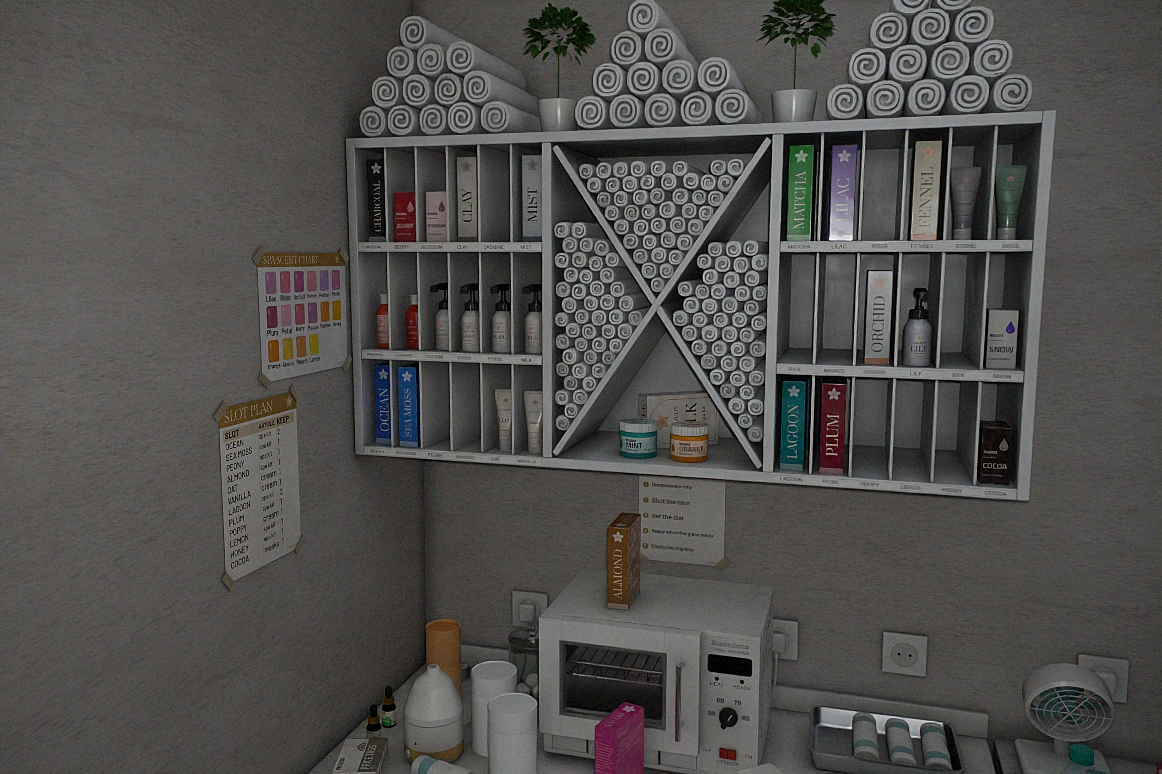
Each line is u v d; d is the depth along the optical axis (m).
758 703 1.685
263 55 1.564
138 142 1.306
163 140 1.351
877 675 1.959
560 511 2.113
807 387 1.727
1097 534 1.808
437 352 1.813
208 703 1.495
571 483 2.097
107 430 1.271
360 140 1.801
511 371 1.779
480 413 1.961
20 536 1.149
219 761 1.529
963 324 1.813
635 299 1.723
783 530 1.976
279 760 1.689
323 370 1.771
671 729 1.710
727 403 1.703
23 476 1.149
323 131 1.742
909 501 1.897
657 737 1.719
